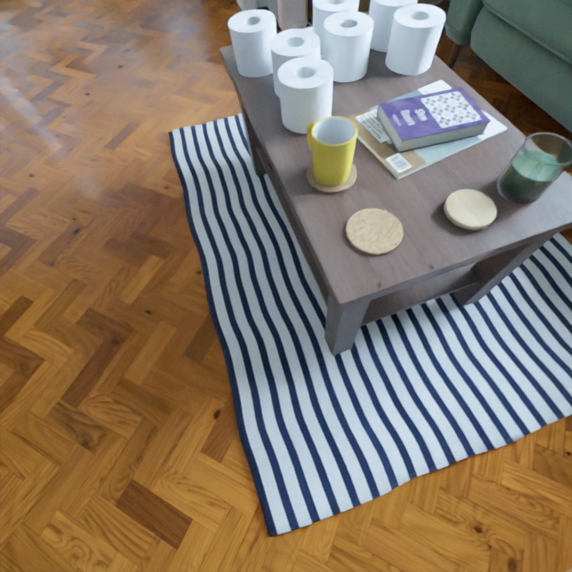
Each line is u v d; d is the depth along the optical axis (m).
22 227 1.181
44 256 1.110
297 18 1.567
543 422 0.768
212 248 1.072
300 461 0.760
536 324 0.891
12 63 1.769
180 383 0.874
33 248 1.130
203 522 0.722
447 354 0.865
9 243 1.147
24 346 0.952
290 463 0.758
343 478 0.737
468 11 1.257
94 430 0.828
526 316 0.903
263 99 0.764
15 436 0.832
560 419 0.781
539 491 0.715
